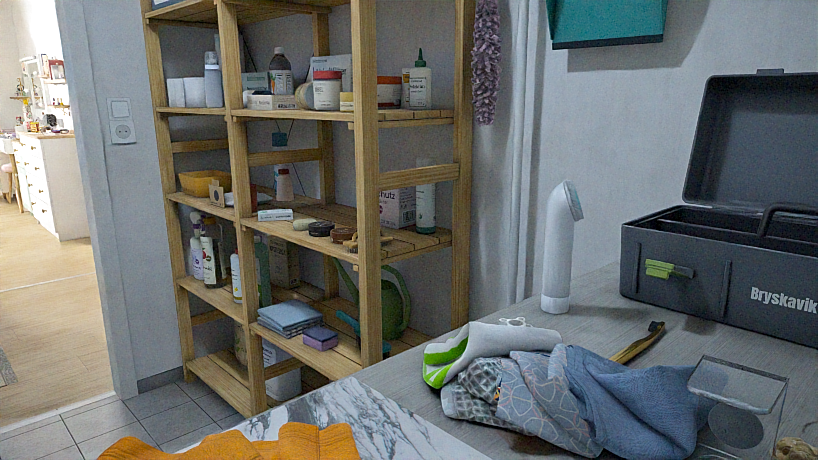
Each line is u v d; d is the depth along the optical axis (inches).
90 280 140.23
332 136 71.77
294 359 74.15
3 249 169.39
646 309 28.67
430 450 17.38
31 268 150.42
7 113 258.88
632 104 43.05
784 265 24.17
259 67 83.80
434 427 18.57
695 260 26.93
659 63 41.04
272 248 80.77
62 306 123.01
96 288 134.36
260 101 59.41
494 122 53.14
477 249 57.60
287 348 61.64
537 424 17.26
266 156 66.02
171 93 76.43
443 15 55.50
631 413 18.34
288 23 76.02
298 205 72.35
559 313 28.11
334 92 51.86
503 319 26.54
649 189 43.23
